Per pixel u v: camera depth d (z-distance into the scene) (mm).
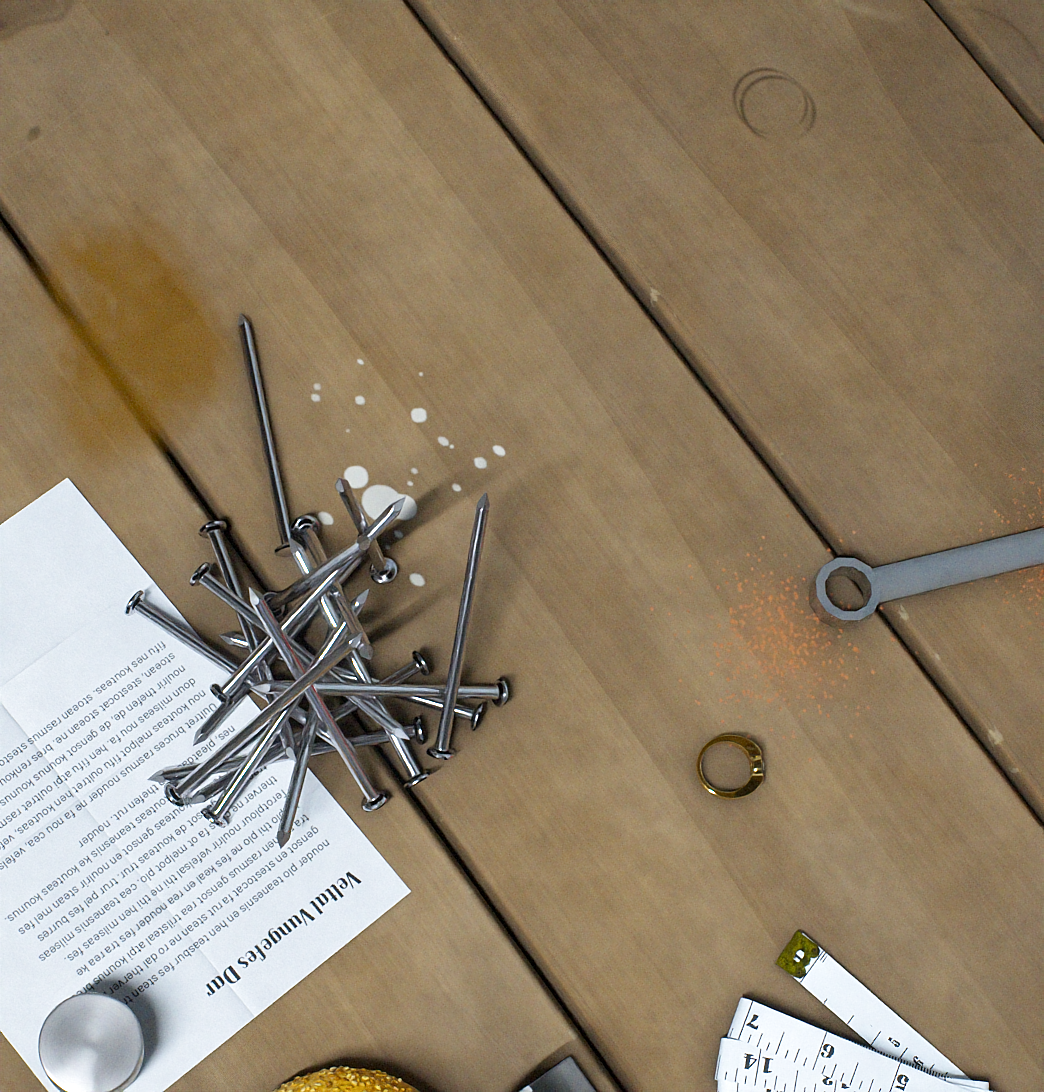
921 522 809
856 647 791
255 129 823
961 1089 737
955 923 764
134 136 816
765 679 783
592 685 774
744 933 754
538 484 794
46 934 724
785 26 866
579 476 797
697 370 823
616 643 780
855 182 848
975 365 831
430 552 782
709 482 803
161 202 810
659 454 804
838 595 796
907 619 797
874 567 801
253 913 735
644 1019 741
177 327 795
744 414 815
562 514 792
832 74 862
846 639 791
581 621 781
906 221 846
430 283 813
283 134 824
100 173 810
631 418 807
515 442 798
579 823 759
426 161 828
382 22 844
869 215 845
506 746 764
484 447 796
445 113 835
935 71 868
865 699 785
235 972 728
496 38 848
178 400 786
